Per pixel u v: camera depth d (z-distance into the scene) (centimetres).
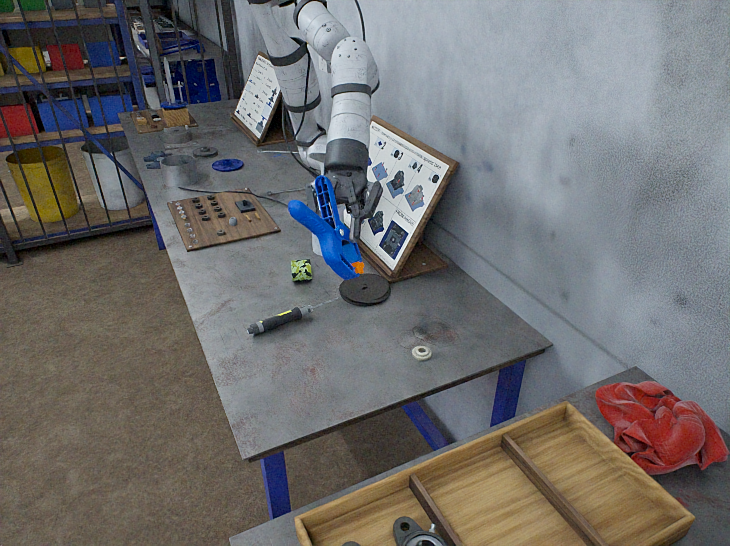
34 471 184.1
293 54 117.8
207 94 303.1
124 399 212.6
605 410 88.7
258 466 185.9
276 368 112.9
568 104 99.7
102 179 315.1
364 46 94.2
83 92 474.0
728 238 78.9
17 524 167.6
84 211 303.5
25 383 220.2
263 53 249.7
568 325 114.0
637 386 88.5
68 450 191.6
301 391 107.2
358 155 90.6
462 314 129.0
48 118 283.3
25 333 247.8
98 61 290.9
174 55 310.2
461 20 121.6
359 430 199.4
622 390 87.7
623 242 96.0
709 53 75.1
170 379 222.2
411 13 138.9
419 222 136.3
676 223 85.8
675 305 89.5
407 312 129.7
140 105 293.5
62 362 231.0
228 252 154.1
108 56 291.8
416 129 150.4
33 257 306.2
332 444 193.9
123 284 282.6
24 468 185.2
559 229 109.6
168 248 156.1
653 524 71.4
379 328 124.4
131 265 298.8
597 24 90.1
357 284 138.3
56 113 283.8
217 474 183.1
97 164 309.8
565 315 114.1
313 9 101.3
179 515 170.2
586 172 99.7
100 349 238.3
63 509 172.0
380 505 73.7
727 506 74.5
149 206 298.0
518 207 119.3
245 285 139.6
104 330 249.7
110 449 192.0
